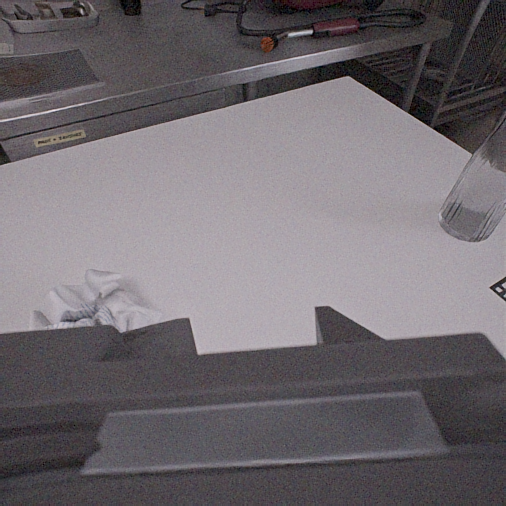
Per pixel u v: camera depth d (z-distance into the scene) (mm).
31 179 622
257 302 462
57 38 1037
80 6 1122
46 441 53
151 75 887
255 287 478
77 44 1013
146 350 71
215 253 516
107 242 528
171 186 613
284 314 451
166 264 502
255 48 1004
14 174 630
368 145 700
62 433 54
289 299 466
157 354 77
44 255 510
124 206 579
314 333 434
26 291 470
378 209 580
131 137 709
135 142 698
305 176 636
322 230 549
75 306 425
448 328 441
